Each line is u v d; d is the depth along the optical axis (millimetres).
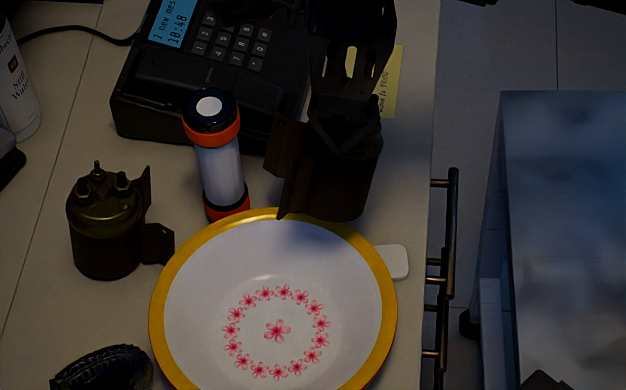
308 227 1029
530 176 1309
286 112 1123
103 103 1189
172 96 1103
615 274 1225
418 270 1046
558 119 1357
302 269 1038
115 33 1250
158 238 1033
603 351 1171
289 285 1036
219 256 1028
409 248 1061
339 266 1019
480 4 793
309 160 921
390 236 1070
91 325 1029
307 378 979
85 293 1050
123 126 1140
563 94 1380
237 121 969
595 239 1253
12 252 1082
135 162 1140
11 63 1088
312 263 1034
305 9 821
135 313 1034
